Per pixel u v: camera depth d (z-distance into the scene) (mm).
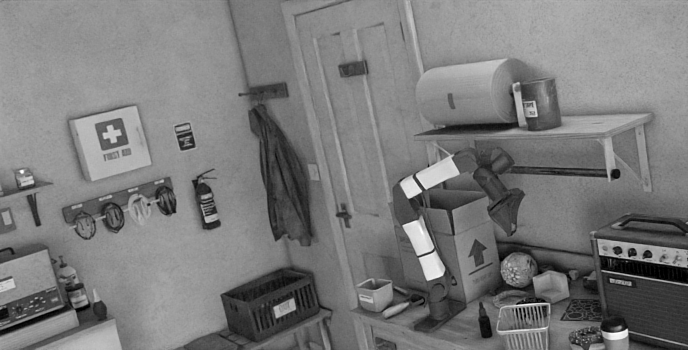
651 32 1991
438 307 2249
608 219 2286
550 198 2455
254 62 3851
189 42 3779
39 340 2892
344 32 3131
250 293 4036
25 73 3327
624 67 2088
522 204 2568
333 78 3305
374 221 3360
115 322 2986
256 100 3954
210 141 3866
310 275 3835
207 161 3860
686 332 1747
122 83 3585
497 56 2466
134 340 3664
